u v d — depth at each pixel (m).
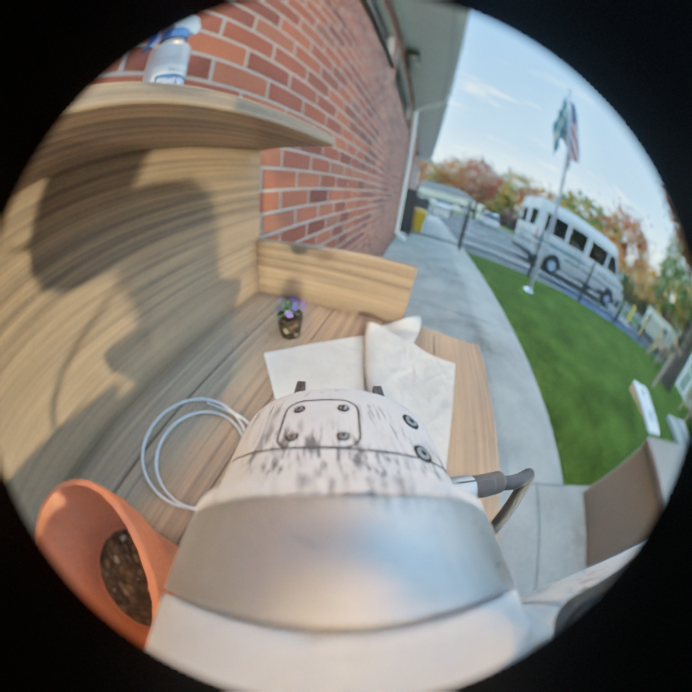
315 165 0.711
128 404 0.269
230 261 0.442
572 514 0.632
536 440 1.083
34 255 0.075
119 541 0.093
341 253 0.461
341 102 0.647
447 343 0.486
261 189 0.510
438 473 0.053
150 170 0.187
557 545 0.523
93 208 0.134
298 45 0.261
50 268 0.104
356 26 0.329
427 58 1.175
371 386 0.343
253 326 0.465
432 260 3.720
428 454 0.059
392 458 0.053
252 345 0.419
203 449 0.252
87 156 0.078
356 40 0.416
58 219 0.091
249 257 0.500
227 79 0.213
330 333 0.471
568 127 1.294
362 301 0.514
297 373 0.375
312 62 0.357
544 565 0.463
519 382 1.504
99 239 0.162
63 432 0.142
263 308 0.523
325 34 0.281
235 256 0.452
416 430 0.069
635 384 1.387
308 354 0.413
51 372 0.128
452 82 1.714
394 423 0.067
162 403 0.291
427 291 2.582
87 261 0.156
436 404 0.349
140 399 0.286
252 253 0.506
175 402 0.298
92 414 0.198
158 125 0.102
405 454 0.055
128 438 0.230
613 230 19.796
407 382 0.379
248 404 0.319
